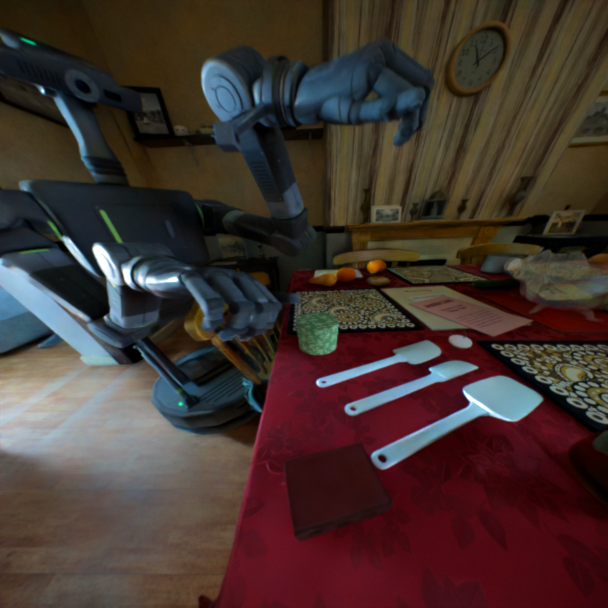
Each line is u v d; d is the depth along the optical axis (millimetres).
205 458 772
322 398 285
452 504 175
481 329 430
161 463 761
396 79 181
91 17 1131
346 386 304
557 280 627
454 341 388
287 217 411
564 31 949
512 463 202
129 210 441
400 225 1376
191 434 863
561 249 1565
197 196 1686
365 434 235
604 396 267
